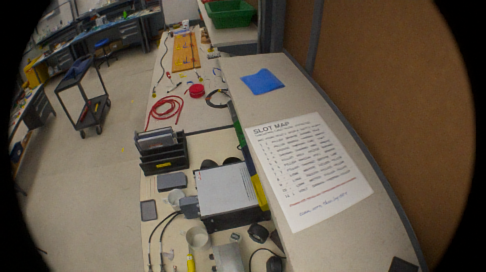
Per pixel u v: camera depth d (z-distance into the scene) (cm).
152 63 366.2
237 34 98.0
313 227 35.7
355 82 47.6
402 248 29.4
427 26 21.1
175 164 96.7
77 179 190.5
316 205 38.7
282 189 41.5
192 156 104.9
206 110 128.4
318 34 57.8
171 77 156.6
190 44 197.1
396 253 29.0
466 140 18.1
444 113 22.8
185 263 69.1
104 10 346.9
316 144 49.3
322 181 42.4
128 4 330.0
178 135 105.8
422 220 28.8
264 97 61.7
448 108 21.6
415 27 24.0
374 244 31.5
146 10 373.4
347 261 30.2
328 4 47.7
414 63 27.5
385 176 41.6
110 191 184.6
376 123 42.9
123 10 338.8
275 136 51.2
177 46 195.7
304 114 56.7
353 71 47.2
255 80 67.0
